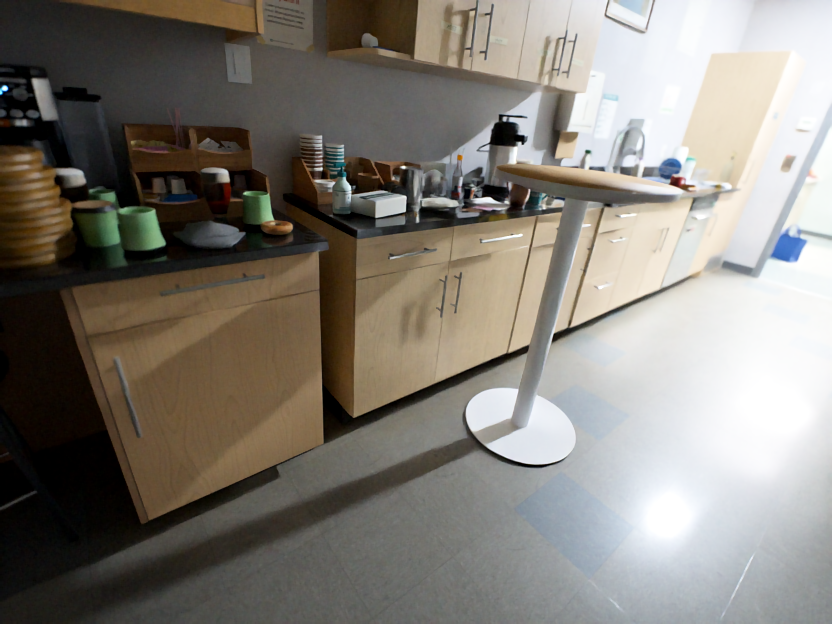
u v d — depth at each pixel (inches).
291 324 47.65
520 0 64.42
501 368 88.73
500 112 89.18
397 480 59.47
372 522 53.02
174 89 52.07
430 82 75.23
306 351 50.61
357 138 70.75
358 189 66.16
